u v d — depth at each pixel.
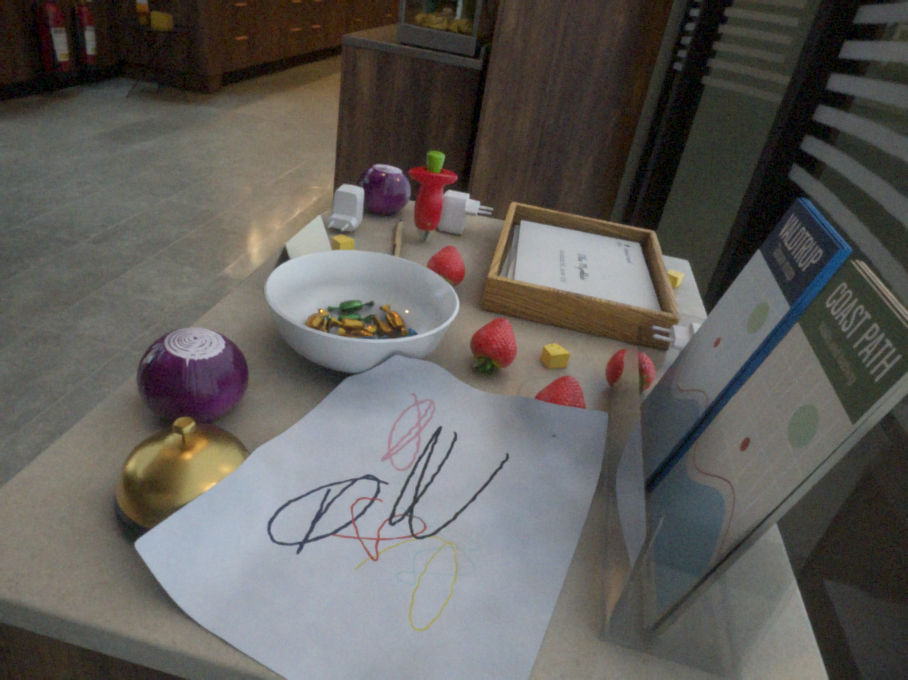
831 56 0.785
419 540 0.397
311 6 6.607
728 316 0.454
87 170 3.277
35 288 2.242
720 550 0.324
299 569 0.364
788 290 0.387
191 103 4.747
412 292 0.607
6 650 0.370
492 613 0.360
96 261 2.475
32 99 4.221
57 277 2.328
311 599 0.350
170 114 4.407
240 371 0.451
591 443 0.473
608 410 0.551
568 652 0.347
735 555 0.321
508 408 0.516
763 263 0.440
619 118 2.210
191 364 0.426
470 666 0.331
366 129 2.629
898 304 0.289
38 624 0.329
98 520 0.373
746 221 0.899
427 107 2.539
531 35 2.139
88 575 0.342
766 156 0.873
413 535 0.400
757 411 0.355
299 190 3.498
